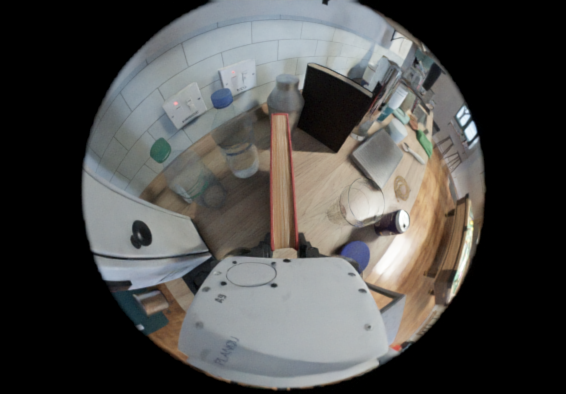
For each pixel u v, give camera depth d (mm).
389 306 281
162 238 159
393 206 388
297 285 64
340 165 419
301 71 360
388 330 215
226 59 197
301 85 427
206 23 71
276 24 150
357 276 69
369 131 481
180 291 266
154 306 548
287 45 234
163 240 159
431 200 1439
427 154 498
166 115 211
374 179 386
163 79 131
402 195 399
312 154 424
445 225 1306
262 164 405
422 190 1476
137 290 592
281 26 161
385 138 450
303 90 311
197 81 202
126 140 148
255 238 343
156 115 187
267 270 80
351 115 283
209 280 64
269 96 273
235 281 65
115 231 59
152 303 554
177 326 690
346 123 313
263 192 380
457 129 946
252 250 127
